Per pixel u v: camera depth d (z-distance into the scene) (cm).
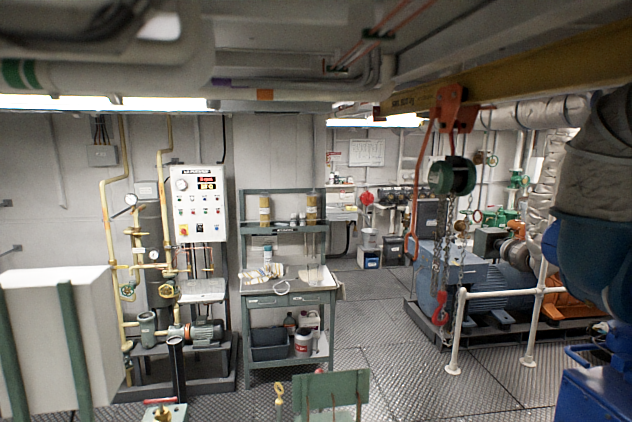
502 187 576.8
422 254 332.5
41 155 264.4
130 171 271.6
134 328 308.6
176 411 141.8
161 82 91.8
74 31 46.0
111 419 233.7
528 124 264.1
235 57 139.2
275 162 266.1
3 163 262.1
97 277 110.1
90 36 53.7
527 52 94.2
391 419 233.3
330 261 528.9
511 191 541.2
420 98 162.3
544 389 261.7
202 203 239.6
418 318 344.6
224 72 185.5
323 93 143.1
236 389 261.0
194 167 234.8
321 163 271.4
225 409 241.8
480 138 546.9
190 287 247.4
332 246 550.3
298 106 187.0
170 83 92.2
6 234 274.4
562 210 142.1
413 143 532.9
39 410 112.7
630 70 71.7
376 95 146.4
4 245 276.2
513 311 370.8
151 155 275.7
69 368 110.7
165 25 106.4
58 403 113.0
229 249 303.7
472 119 130.2
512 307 330.8
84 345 109.6
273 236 278.3
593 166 129.3
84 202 276.9
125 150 262.1
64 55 68.4
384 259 537.3
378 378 273.0
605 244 133.2
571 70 84.6
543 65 92.6
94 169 272.1
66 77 88.2
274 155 264.7
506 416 236.3
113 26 54.0
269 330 280.6
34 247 279.8
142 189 256.5
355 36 117.4
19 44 56.0
